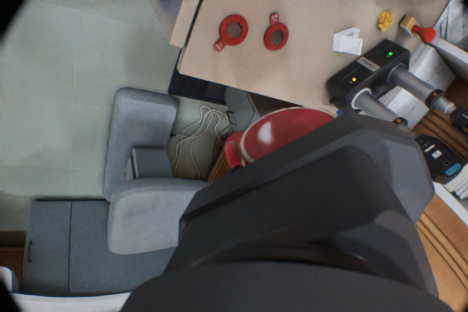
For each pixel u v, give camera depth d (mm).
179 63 299
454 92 543
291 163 90
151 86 1052
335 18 326
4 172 1014
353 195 58
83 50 835
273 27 299
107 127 1103
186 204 916
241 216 84
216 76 322
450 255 529
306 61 362
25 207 1210
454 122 311
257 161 114
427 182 82
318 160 84
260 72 345
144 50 932
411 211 88
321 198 65
